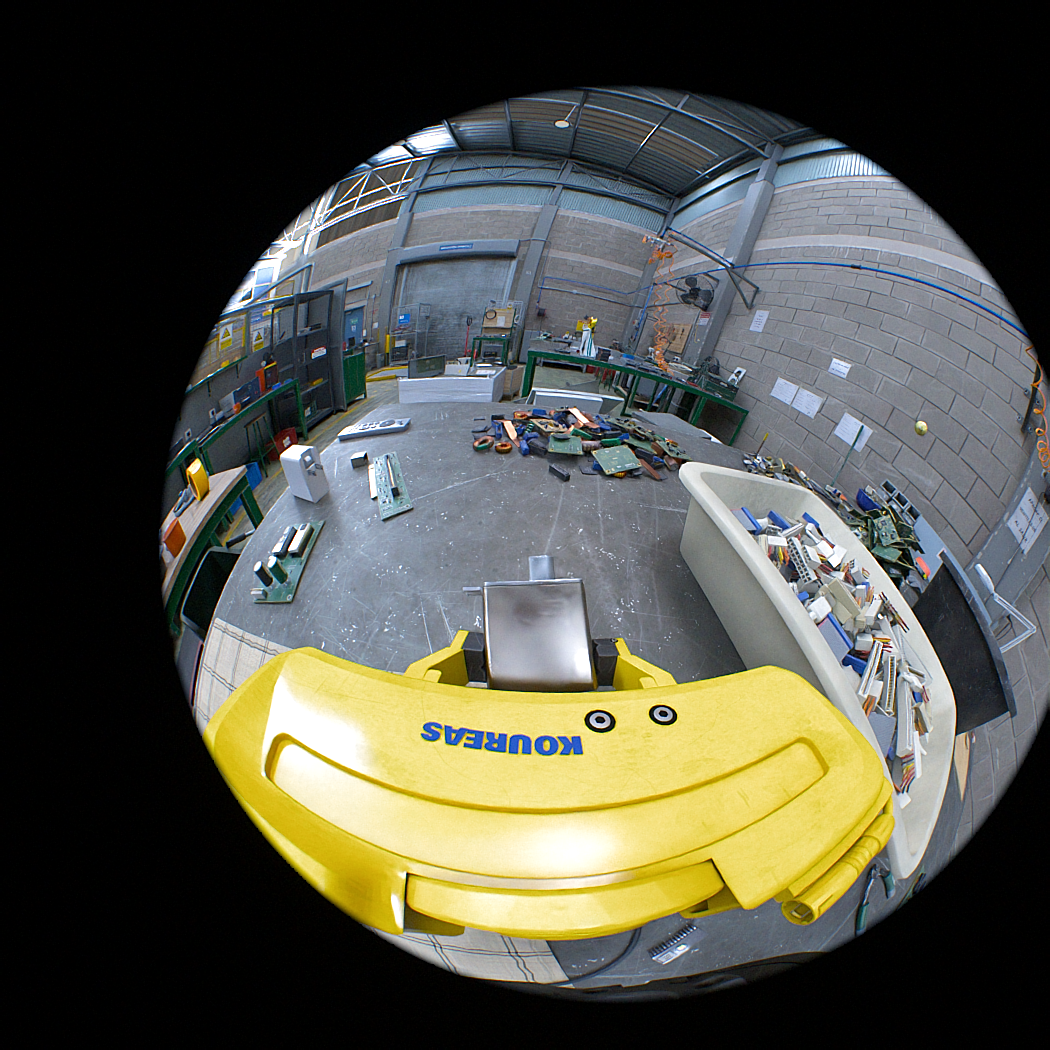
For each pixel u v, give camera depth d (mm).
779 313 1727
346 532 159
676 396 3451
